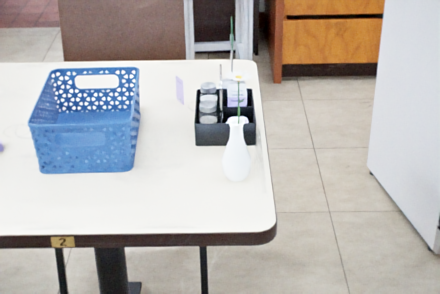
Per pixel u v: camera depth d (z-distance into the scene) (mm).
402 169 2411
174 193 1296
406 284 2159
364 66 3487
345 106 3221
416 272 2207
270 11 3595
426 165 2233
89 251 2328
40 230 1204
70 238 1196
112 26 2073
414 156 2309
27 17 4366
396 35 2329
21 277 2219
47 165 1350
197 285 2172
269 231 1198
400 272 2208
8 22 4293
